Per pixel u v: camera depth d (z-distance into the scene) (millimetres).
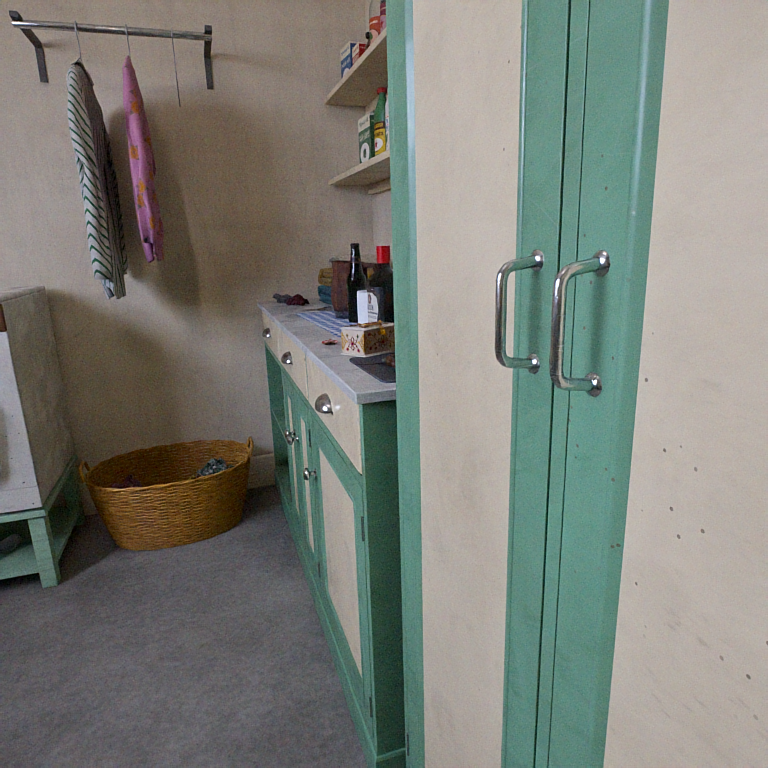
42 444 1820
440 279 665
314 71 2231
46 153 2004
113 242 1821
